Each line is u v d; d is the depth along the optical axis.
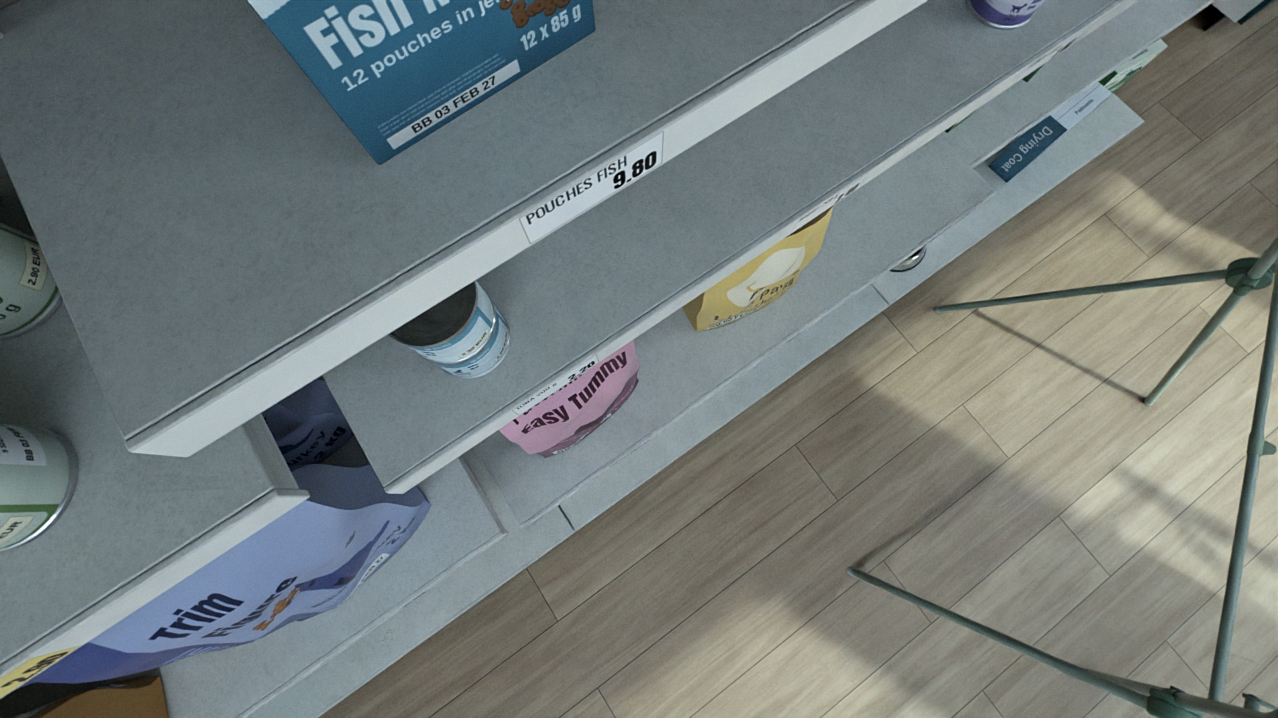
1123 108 1.656
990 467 1.509
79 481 0.344
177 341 0.264
